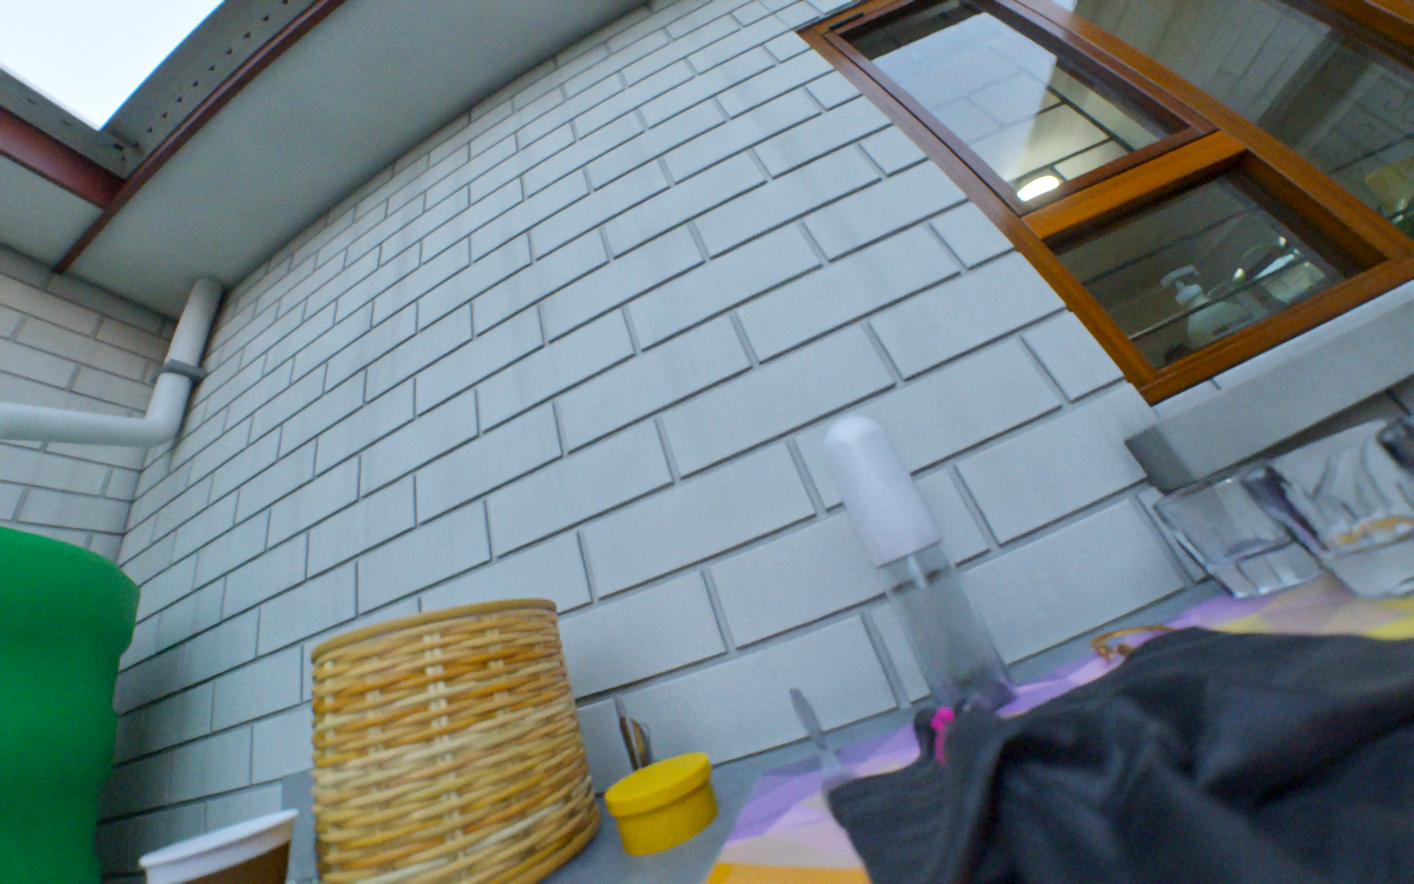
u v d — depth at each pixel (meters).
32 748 0.411
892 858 0.166
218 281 1.261
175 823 0.591
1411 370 0.300
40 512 0.842
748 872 0.197
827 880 0.170
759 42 0.834
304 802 0.448
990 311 0.495
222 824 0.561
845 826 0.200
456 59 1.035
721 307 0.611
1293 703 0.114
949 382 0.482
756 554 0.480
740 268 0.627
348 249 1.070
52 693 0.459
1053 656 0.337
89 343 1.046
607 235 0.741
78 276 1.055
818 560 0.458
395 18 0.912
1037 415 0.441
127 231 1.027
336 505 0.721
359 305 0.938
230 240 1.176
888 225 0.579
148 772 0.653
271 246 1.246
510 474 0.620
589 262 0.729
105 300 1.114
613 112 0.891
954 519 0.432
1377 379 0.307
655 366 0.609
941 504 0.441
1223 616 0.250
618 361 0.634
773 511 0.491
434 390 0.739
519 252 0.803
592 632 0.502
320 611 0.647
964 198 0.560
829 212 0.616
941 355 0.495
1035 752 0.143
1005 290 0.498
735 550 0.494
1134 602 0.358
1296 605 0.215
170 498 0.954
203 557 0.813
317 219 1.236
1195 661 0.207
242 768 0.587
